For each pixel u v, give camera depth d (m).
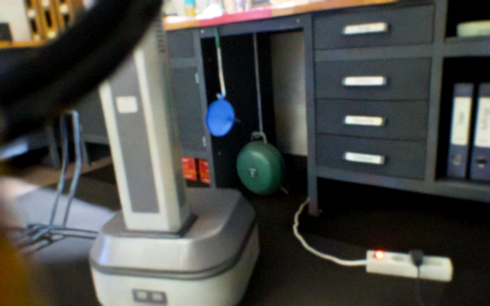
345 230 1.506
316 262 1.304
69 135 3.392
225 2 2.297
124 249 1.022
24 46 2.379
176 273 0.979
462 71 1.570
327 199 1.801
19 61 0.350
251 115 2.133
